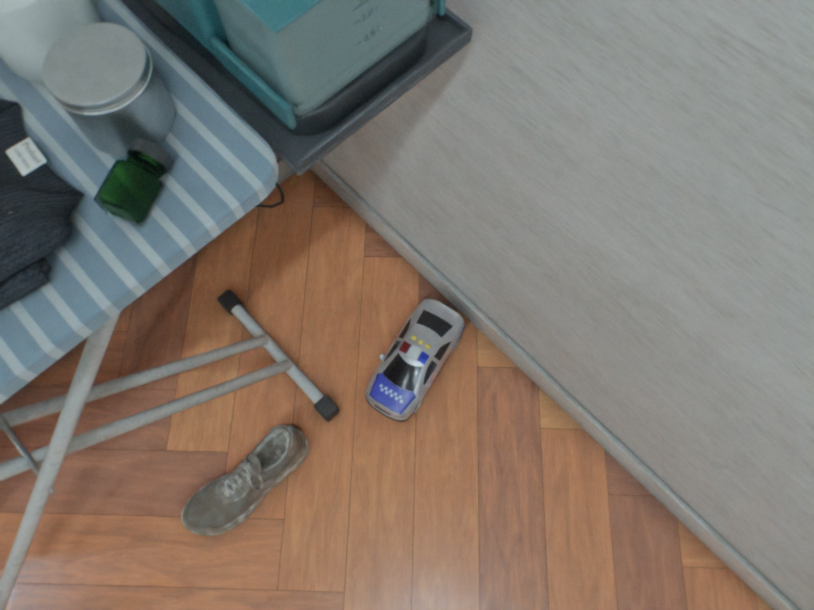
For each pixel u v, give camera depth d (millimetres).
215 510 1367
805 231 642
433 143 1120
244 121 709
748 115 602
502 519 1410
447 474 1446
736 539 1270
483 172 1054
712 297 822
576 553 1382
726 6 548
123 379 1220
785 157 603
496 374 1526
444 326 1492
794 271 688
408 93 1069
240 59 684
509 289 1293
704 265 792
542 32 735
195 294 1615
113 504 1439
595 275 1003
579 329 1173
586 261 996
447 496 1429
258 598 1364
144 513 1431
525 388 1512
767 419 911
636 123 718
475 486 1435
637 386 1150
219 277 1631
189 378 1538
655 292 910
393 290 1608
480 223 1191
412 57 747
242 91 747
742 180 659
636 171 771
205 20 680
